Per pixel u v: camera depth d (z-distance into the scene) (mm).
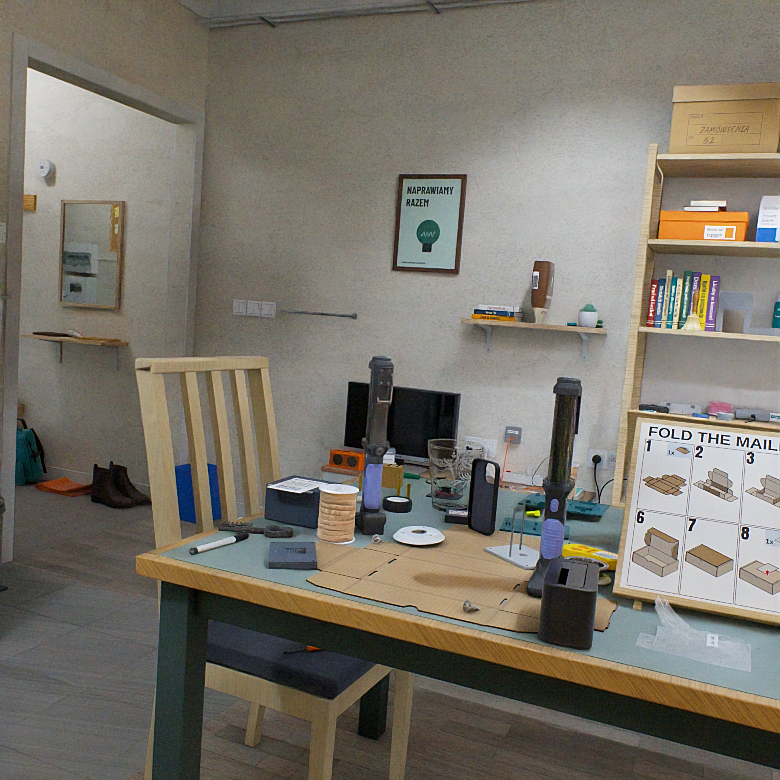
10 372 3312
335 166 4012
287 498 1592
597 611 1225
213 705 2329
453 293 3807
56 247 4776
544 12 3559
